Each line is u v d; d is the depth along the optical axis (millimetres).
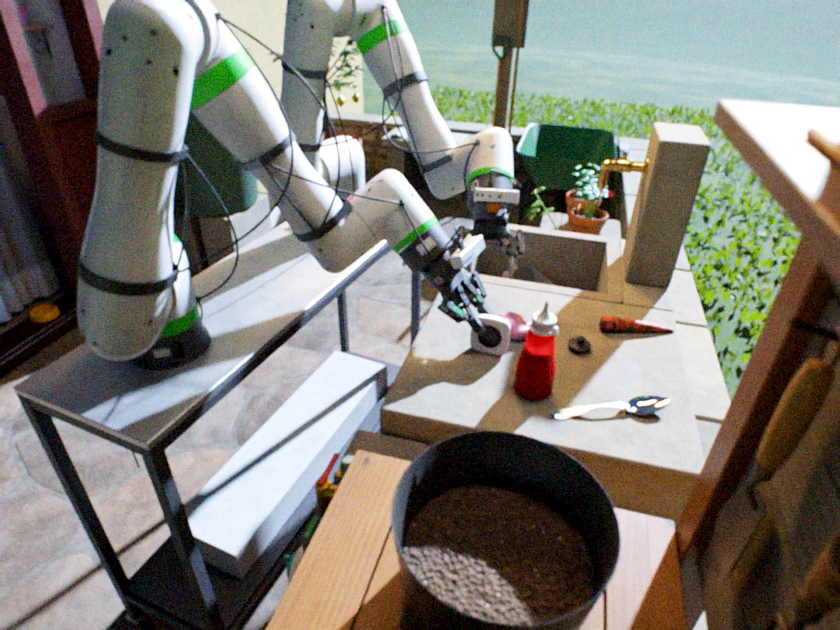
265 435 1626
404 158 4171
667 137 1203
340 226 986
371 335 2641
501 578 618
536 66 10453
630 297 1317
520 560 637
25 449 1968
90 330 780
